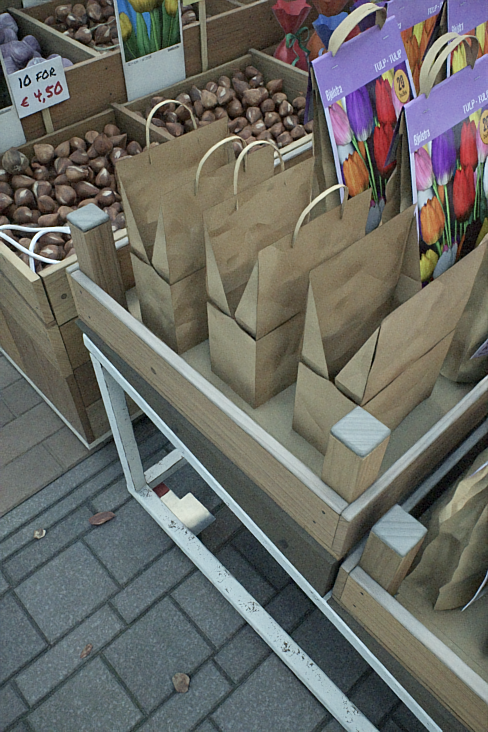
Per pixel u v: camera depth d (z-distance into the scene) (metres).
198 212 0.685
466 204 0.745
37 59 1.252
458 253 0.779
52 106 1.250
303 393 0.677
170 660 1.131
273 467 0.643
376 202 0.806
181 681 1.106
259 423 0.749
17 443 1.446
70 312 1.044
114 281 0.819
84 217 0.746
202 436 0.751
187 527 1.175
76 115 1.300
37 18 1.513
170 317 0.776
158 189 0.739
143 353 0.758
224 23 1.429
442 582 0.647
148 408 0.829
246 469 0.704
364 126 0.748
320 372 0.637
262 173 0.718
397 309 0.525
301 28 1.490
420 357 0.653
